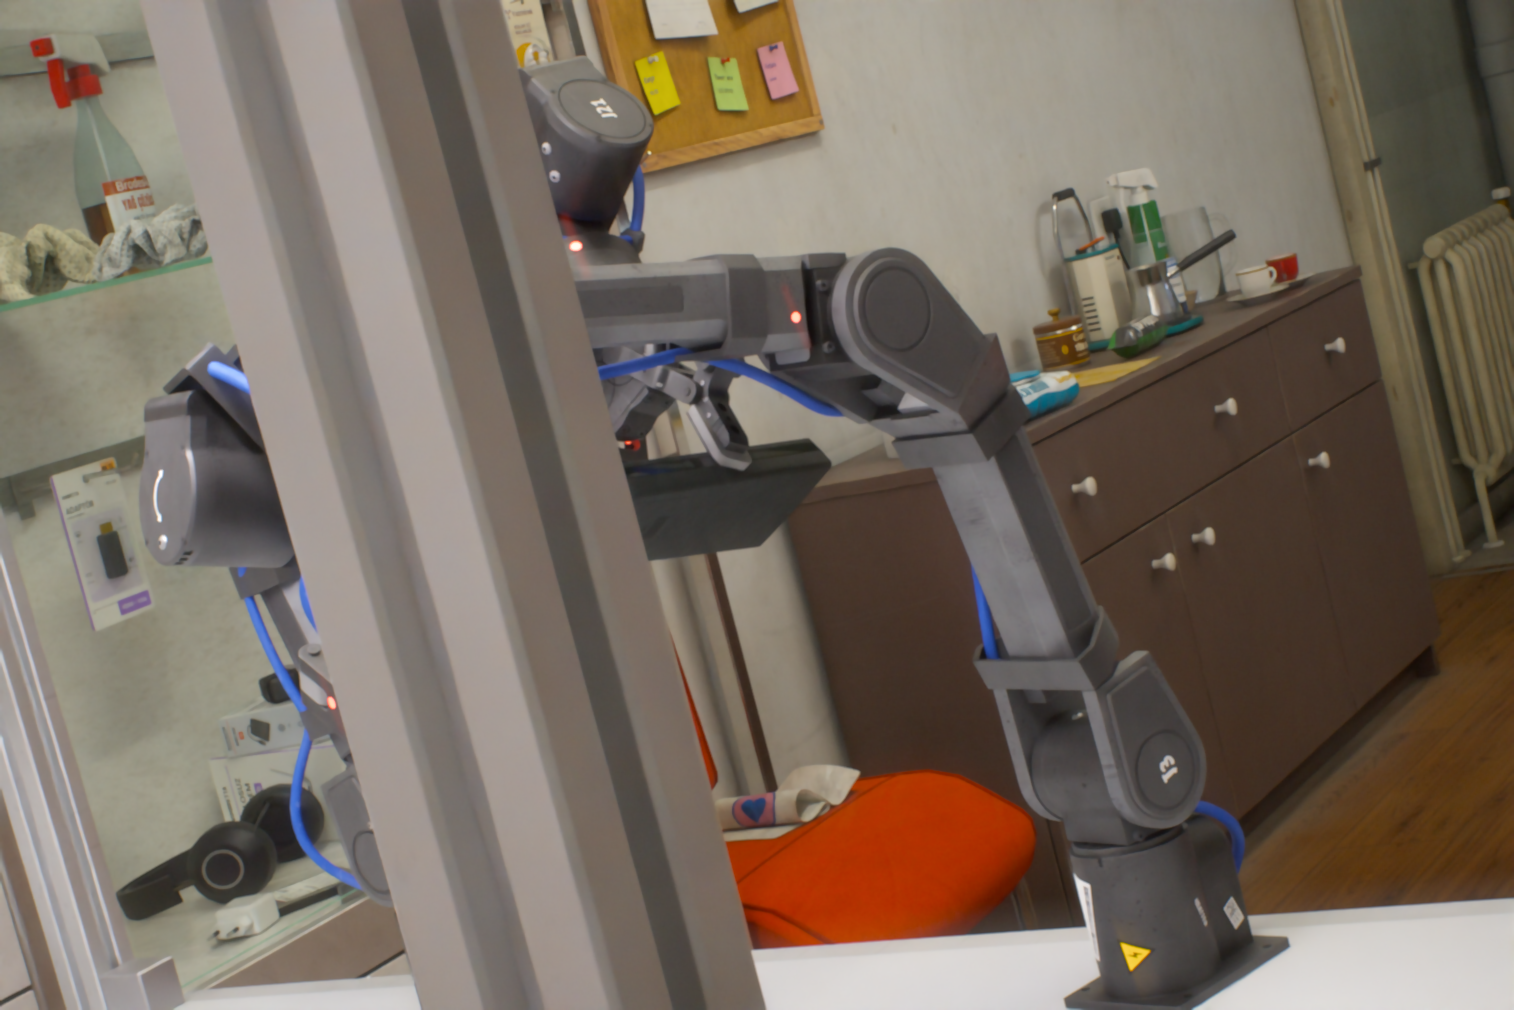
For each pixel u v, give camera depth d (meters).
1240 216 5.550
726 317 1.311
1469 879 4.003
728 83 3.971
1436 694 5.098
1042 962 1.576
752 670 3.826
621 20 3.771
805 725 3.919
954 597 3.825
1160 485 4.270
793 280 1.334
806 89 4.157
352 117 0.416
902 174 4.396
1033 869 3.866
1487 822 4.251
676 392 1.395
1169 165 5.289
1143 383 4.262
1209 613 4.353
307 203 0.436
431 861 0.444
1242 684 4.420
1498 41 6.843
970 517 1.423
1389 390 6.076
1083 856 1.460
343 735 1.101
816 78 4.212
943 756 3.895
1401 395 6.065
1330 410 4.929
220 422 1.164
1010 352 4.620
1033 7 4.888
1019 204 4.729
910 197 4.407
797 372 1.390
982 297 4.565
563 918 0.433
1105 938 1.461
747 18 4.049
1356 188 6.005
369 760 0.445
